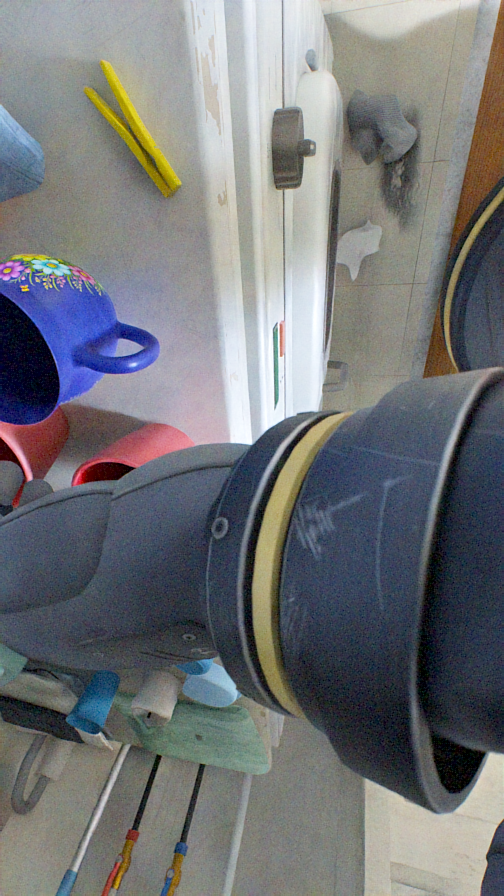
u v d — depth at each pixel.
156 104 0.267
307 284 0.551
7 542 0.089
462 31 0.774
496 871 0.375
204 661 0.510
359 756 0.052
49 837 1.091
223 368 0.369
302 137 0.359
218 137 0.277
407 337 1.121
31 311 0.253
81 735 0.970
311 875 0.994
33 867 1.045
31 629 0.105
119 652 0.101
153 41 0.249
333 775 1.156
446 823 0.901
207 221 0.301
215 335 0.352
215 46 0.252
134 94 0.266
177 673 0.750
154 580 0.077
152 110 0.269
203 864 1.025
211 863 1.025
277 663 0.060
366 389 1.234
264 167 0.337
